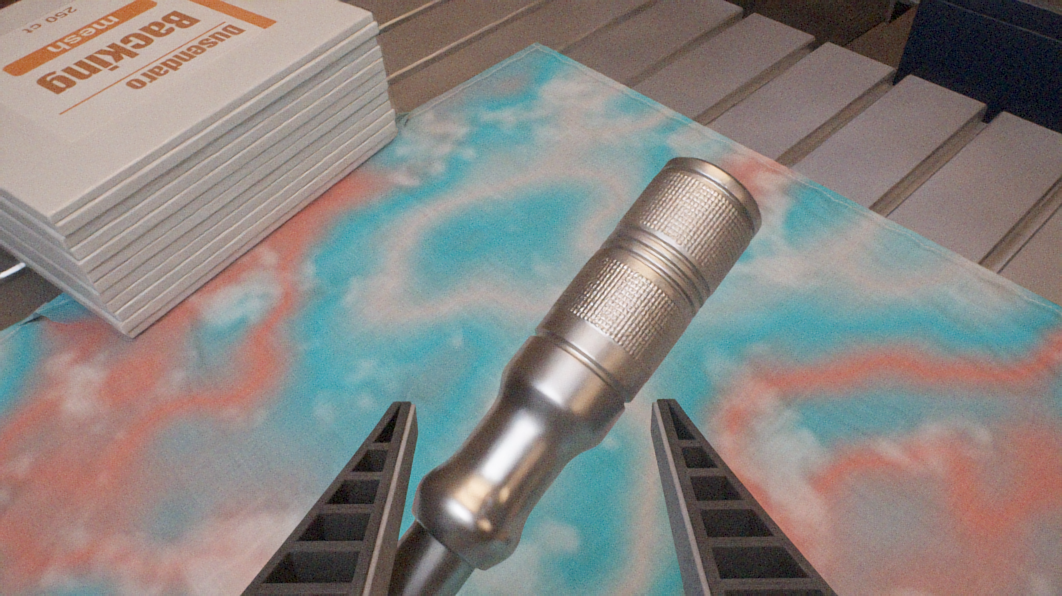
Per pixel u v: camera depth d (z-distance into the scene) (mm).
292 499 330
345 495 151
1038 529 304
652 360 167
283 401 364
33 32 437
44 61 415
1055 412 338
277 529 321
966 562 297
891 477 322
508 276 410
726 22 575
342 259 425
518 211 443
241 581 307
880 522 309
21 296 421
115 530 325
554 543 311
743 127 485
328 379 371
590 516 318
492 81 533
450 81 537
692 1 592
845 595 291
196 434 354
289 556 133
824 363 362
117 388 374
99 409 367
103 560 316
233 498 332
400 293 406
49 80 401
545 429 160
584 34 569
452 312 395
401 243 431
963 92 559
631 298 164
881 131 475
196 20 435
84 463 347
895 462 326
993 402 343
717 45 549
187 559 315
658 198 172
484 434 163
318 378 372
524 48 560
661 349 168
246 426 356
